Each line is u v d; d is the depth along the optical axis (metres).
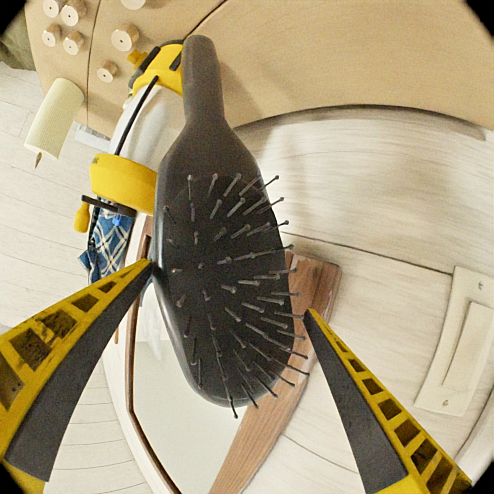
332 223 0.160
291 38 0.093
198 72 0.076
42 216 0.677
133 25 0.076
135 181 0.112
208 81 0.078
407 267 0.106
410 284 0.102
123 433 0.549
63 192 0.797
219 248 0.067
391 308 0.110
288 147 0.210
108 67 0.119
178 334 0.062
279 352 0.073
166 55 0.104
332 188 0.165
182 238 0.062
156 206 0.066
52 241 0.777
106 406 0.644
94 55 0.096
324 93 0.140
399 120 0.117
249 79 0.155
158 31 0.092
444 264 0.082
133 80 0.112
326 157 0.174
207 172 0.072
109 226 0.507
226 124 0.080
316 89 0.139
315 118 0.190
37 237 0.660
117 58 0.116
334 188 0.164
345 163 0.158
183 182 0.068
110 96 0.191
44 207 0.681
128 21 0.069
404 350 0.093
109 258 0.558
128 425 0.481
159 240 0.064
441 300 0.079
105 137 0.892
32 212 0.596
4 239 0.386
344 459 0.089
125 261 0.623
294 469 0.114
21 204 0.498
